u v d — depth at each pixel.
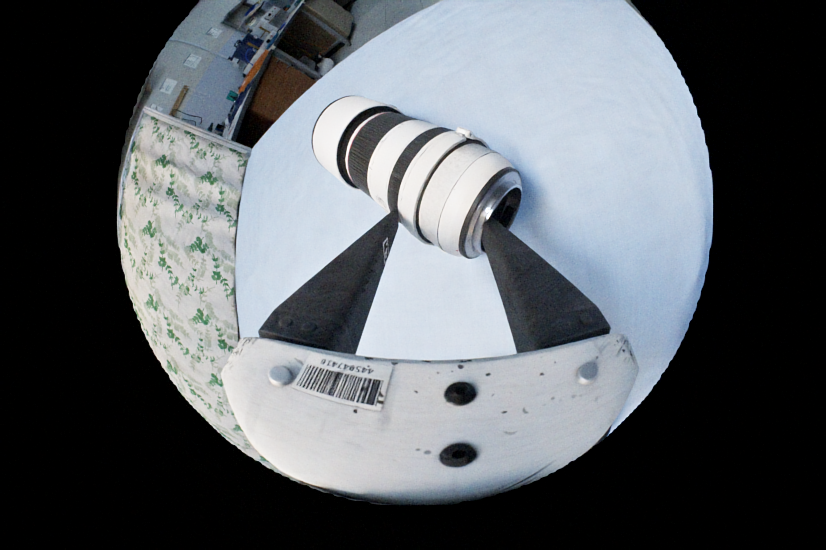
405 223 0.180
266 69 1.185
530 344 0.060
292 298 0.077
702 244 0.077
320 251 0.387
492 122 0.269
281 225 0.488
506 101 0.264
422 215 0.167
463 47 0.320
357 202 0.361
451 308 0.247
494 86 0.277
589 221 0.189
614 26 0.172
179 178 0.524
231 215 0.708
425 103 0.333
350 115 0.222
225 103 1.469
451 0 0.371
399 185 0.173
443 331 0.245
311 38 2.009
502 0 0.299
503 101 0.266
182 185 0.542
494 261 0.118
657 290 0.124
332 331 0.064
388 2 2.046
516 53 0.267
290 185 0.502
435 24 0.372
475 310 0.232
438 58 0.343
